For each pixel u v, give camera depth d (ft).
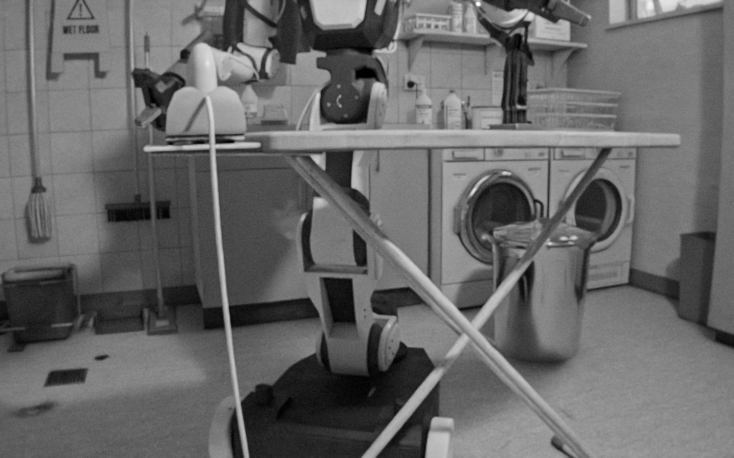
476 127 10.158
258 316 8.703
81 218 8.946
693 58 8.710
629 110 10.204
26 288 7.511
